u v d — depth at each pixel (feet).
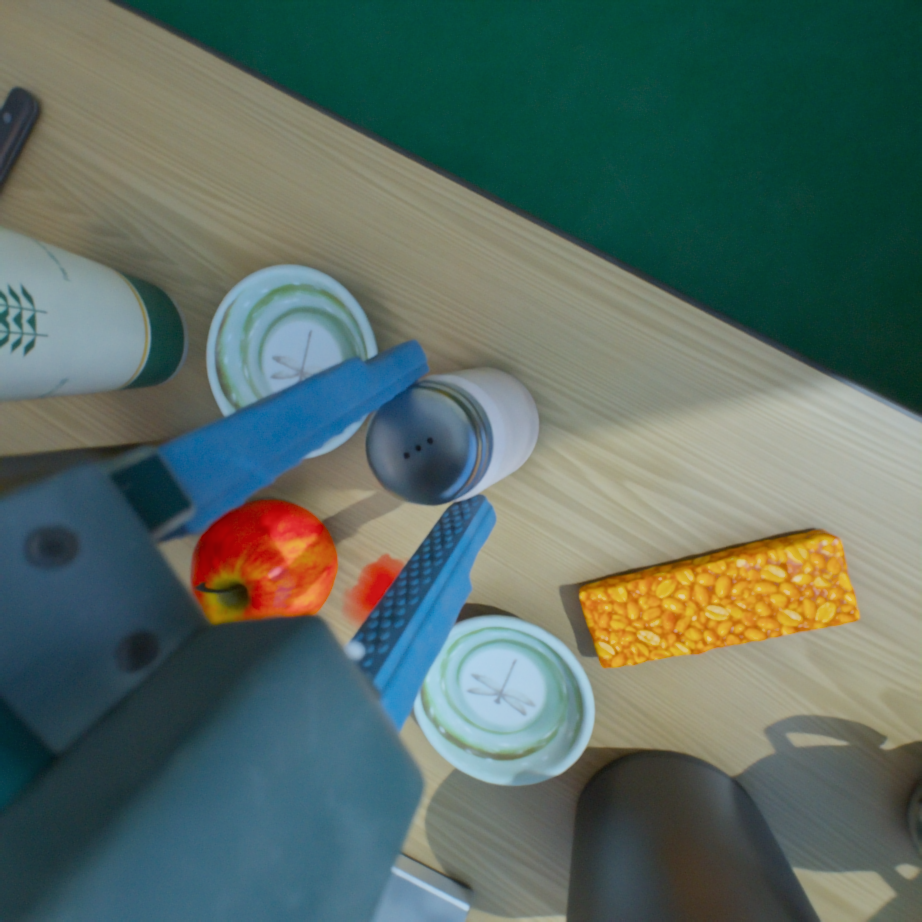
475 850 0.957
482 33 1.569
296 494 0.914
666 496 0.773
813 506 0.730
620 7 1.486
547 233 0.748
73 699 0.165
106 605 0.179
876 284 1.448
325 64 1.677
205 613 0.212
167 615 0.197
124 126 0.868
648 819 0.701
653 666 0.822
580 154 1.558
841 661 0.757
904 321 1.446
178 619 0.200
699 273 1.535
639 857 0.648
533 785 0.907
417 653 0.381
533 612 0.852
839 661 0.758
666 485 0.770
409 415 0.466
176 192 0.867
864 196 1.427
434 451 0.467
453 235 0.778
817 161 1.438
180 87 0.835
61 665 0.164
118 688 0.177
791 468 0.728
